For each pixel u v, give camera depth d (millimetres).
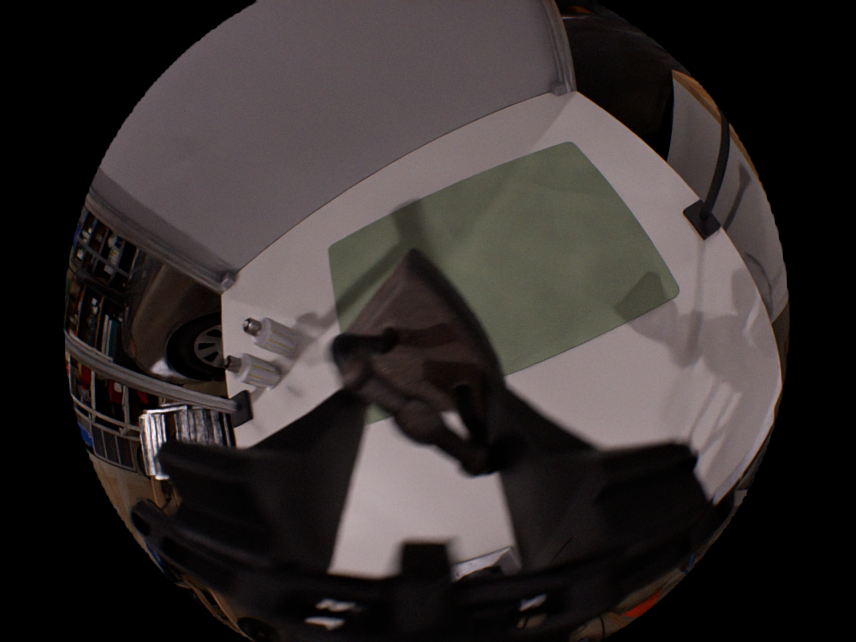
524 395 399
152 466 1233
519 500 82
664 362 342
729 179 440
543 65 491
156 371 1224
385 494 416
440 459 408
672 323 351
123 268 2431
